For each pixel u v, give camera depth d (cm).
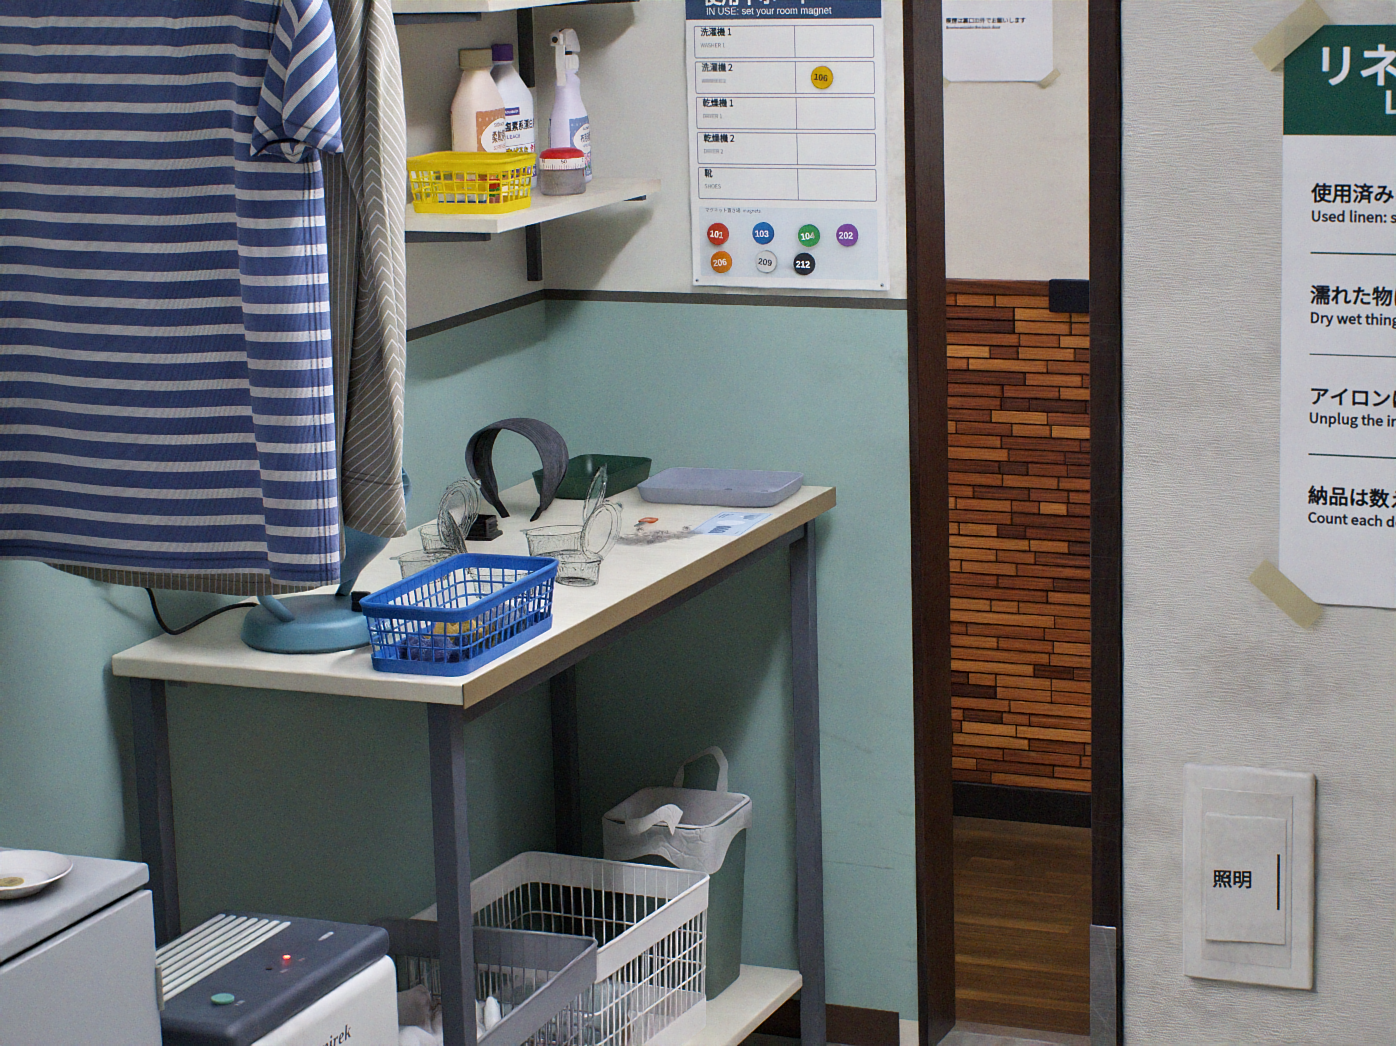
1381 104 158.1
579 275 466.6
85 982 298.1
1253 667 166.7
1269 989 169.9
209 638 373.1
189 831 386.4
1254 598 165.9
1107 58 162.7
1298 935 167.9
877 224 445.6
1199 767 168.2
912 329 447.5
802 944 464.6
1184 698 168.5
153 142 314.2
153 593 376.2
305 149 307.9
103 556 327.6
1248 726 167.4
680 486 454.9
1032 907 533.8
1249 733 167.5
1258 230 162.0
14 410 328.8
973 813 584.6
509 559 375.6
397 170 320.6
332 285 323.8
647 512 438.7
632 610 389.4
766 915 475.6
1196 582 167.0
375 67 316.9
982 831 576.2
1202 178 162.6
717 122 452.0
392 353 323.3
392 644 353.7
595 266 465.3
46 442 328.4
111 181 317.3
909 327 447.7
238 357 319.3
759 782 471.6
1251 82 160.6
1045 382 563.3
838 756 465.7
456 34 439.5
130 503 324.6
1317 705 165.7
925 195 447.4
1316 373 162.0
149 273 317.6
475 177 410.1
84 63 316.0
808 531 451.3
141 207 316.4
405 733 436.6
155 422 321.3
